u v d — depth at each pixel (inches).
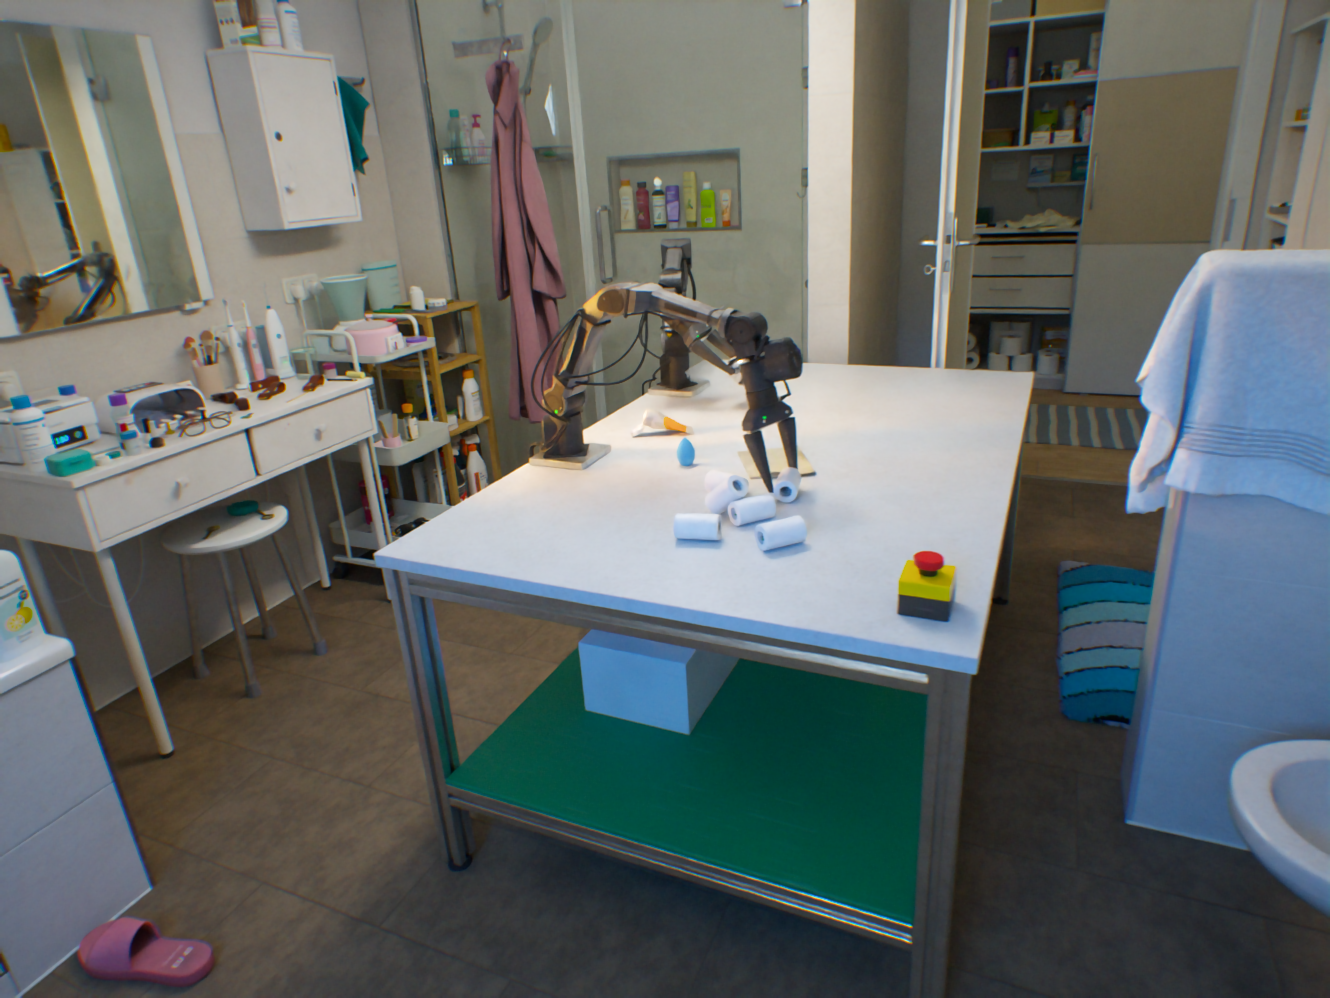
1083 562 108.67
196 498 81.88
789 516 59.48
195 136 95.66
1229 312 52.60
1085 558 111.21
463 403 128.00
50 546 85.60
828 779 61.23
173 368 95.88
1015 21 166.71
